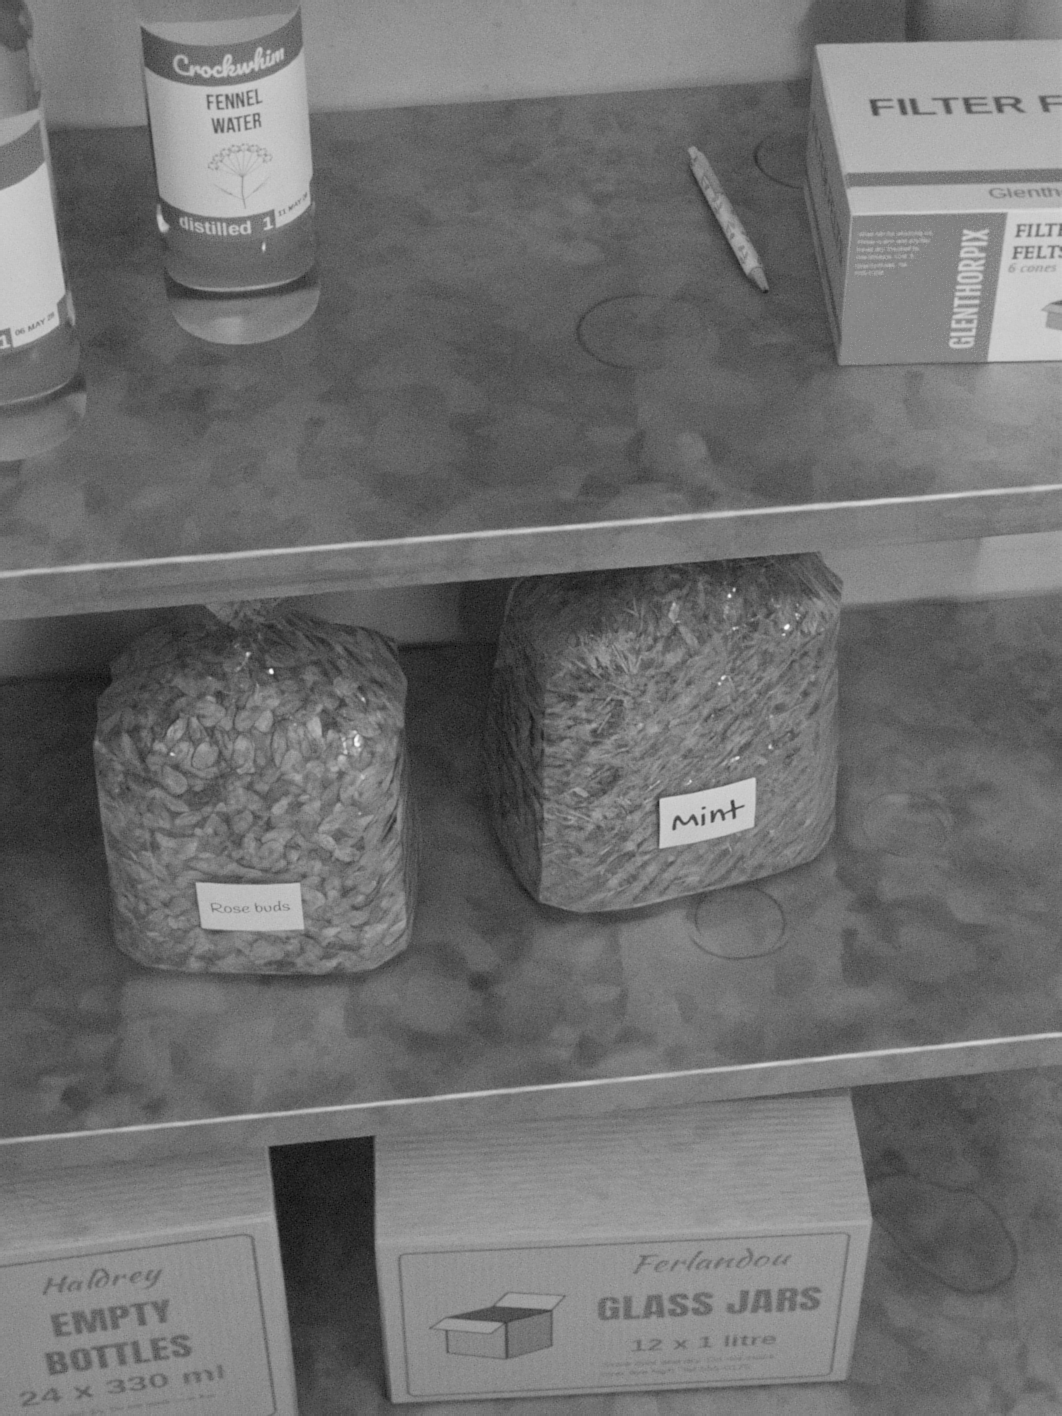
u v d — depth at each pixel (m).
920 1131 2.066
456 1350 1.849
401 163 1.483
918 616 1.838
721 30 1.535
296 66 1.272
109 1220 1.708
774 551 1.282
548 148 1.493
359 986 1.601
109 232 1.435
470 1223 1.766
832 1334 1.861
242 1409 1.861
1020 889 1.655
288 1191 2.028
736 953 1.618
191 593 1.255
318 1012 1.586
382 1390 1.903
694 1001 1.591
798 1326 1.852
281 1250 1.989
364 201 1.455
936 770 1.730
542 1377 1.879
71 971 1.610
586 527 1.258
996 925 1.633
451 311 1.381
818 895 1.652
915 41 1.445
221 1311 1.776
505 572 1.270
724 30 1.536
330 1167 2.044
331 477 1.283
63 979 1.605
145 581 1.246
